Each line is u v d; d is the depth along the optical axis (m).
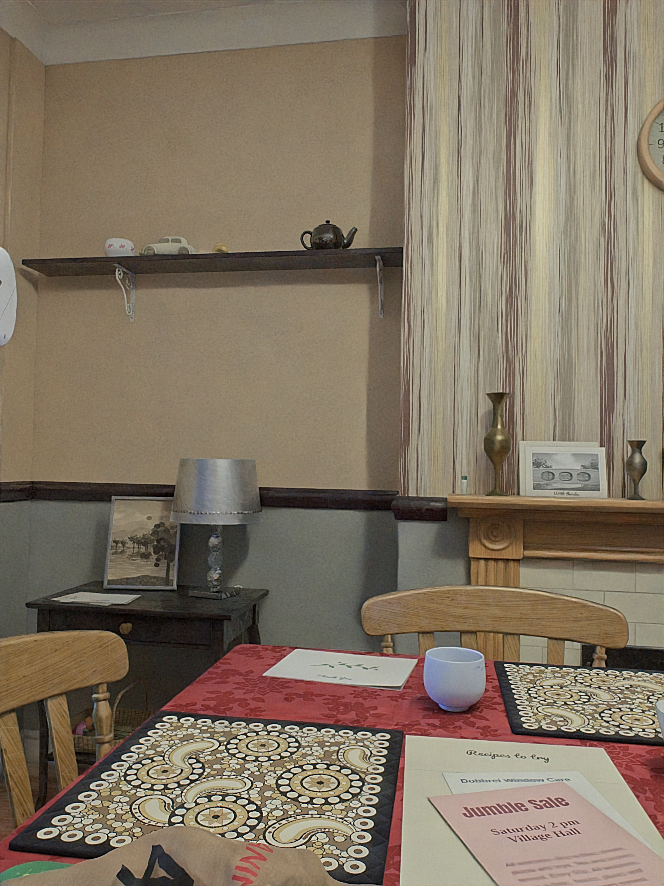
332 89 2.374
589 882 0.546
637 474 1.715
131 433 2.453
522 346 1.869
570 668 1.135
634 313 1.823
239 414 2.389
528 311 1.869
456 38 1.929
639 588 1.786
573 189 1.861
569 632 1.276
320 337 2.350
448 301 1.907
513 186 1.888
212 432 2.403
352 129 2.357
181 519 2.079
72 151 2.531
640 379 1.815
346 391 2.328
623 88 1.848
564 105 1.873
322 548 2.323
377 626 1.306
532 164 1.881
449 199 1.916
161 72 2.483
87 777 0.712
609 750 0.818
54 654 0.931
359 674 1.087
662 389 1.805
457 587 1.333
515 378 1.869
